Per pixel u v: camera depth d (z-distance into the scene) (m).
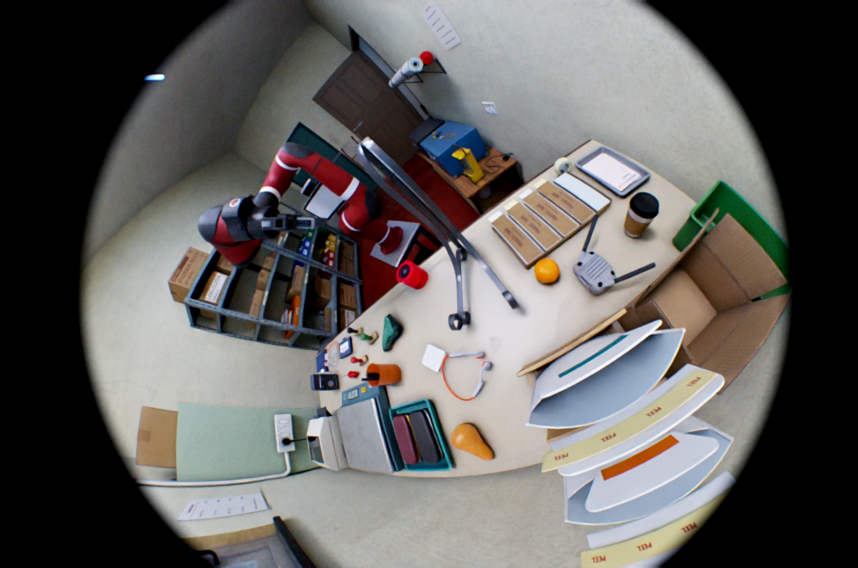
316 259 2.481
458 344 0.473
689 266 0.163
